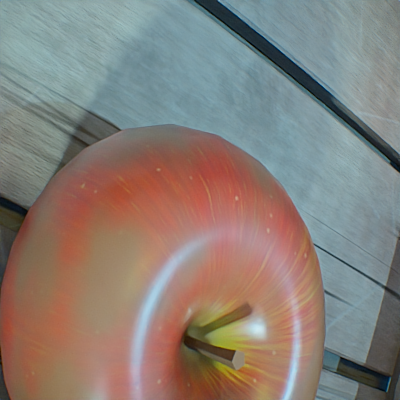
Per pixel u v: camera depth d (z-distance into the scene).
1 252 0.147
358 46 0.214
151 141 0.111
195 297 0.104
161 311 0.097
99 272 0.096
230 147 0.116
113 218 0.099
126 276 0.095
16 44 0.147
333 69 0.207
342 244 0.213
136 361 0.095
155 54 0.169
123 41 0.163
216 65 0.180
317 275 0.117
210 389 0.112
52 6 0.151
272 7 0.191
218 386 0.113
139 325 0.095
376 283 0.224
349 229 0.214
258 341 0.113
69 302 0.096
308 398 0.116
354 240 0.216
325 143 0.206
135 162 0.105
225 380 0.114
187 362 0.115
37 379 0.099
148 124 0.168
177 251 0.098
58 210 0.106
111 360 0.094
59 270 0.099
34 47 0.149
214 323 0.116
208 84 0.179
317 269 0.118
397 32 0.226
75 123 0.157
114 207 0.100
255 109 0.189
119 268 0.095
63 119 0.155
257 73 0.188
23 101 0.149
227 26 0.195
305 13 0.199
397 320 0.233
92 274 0.096
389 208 0.227
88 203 0.103
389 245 0.228
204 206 0.102
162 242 0.097
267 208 0.109
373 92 0.219
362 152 0.216
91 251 0.097
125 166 0.105
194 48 0.176
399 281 0.232
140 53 0.166
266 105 0.191
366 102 0.217
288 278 0.111
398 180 0.229
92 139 0.160
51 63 0.152
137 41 0.165
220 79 0.181
